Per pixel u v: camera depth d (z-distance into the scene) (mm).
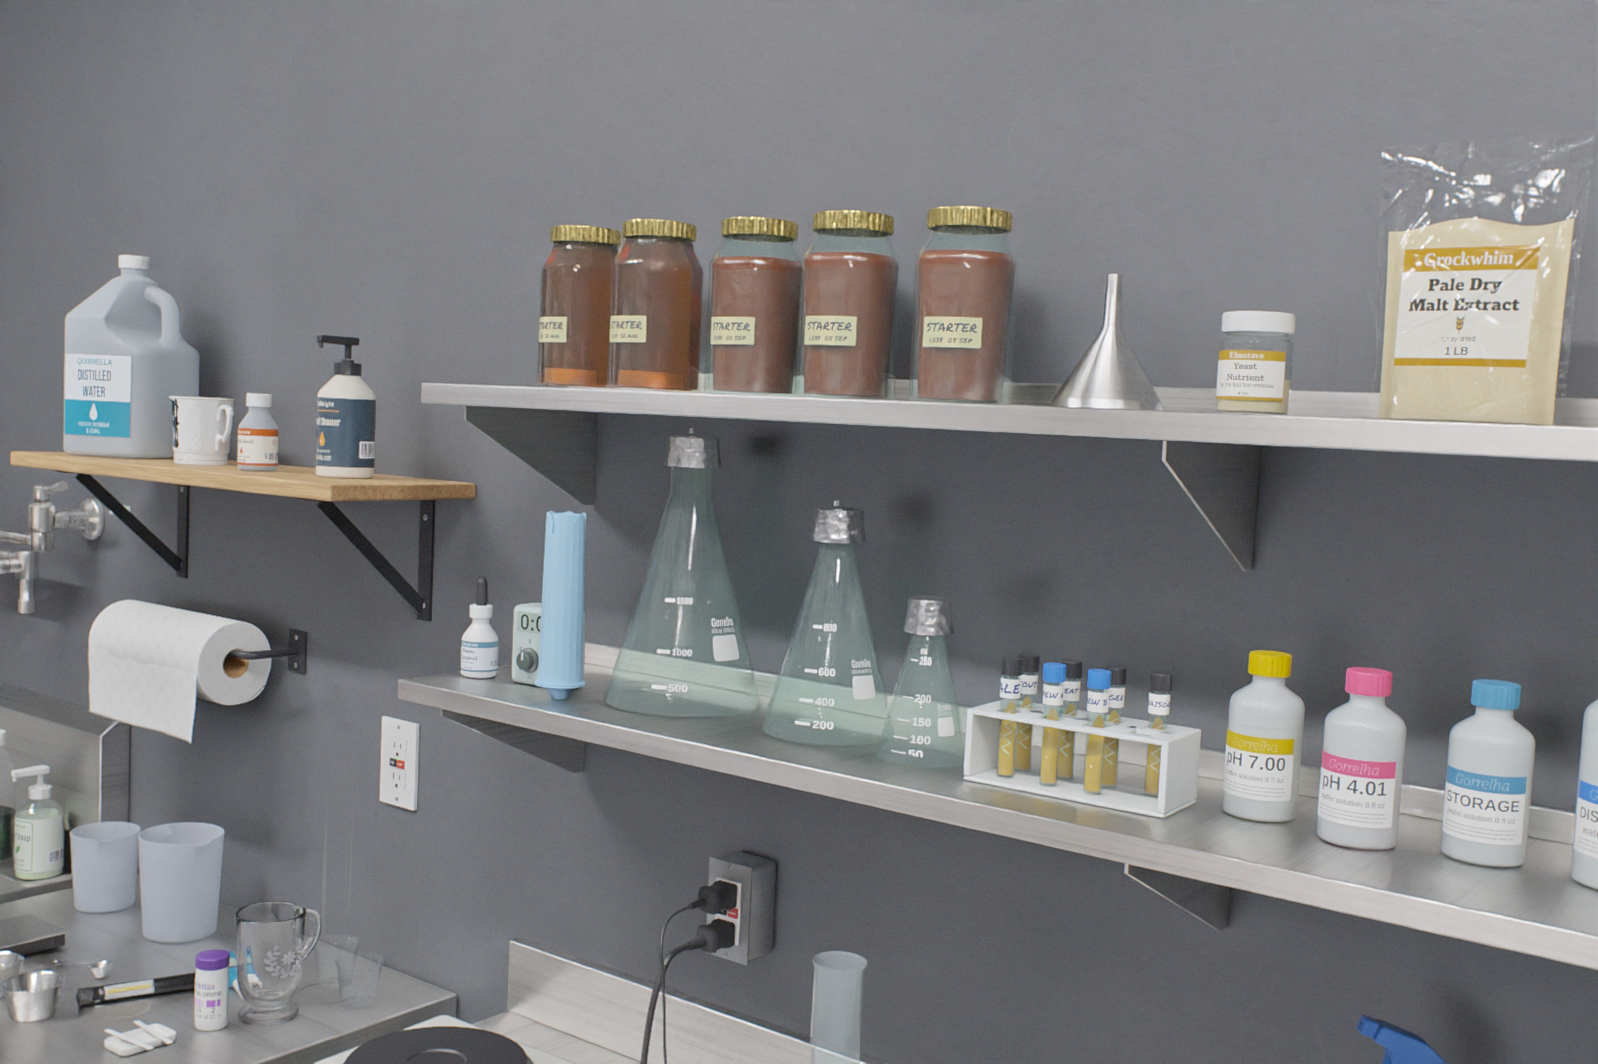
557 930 1905
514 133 1907
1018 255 1496
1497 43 1234
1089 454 1458
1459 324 1143
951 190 1538
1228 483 1305
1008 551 1513
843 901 1645
